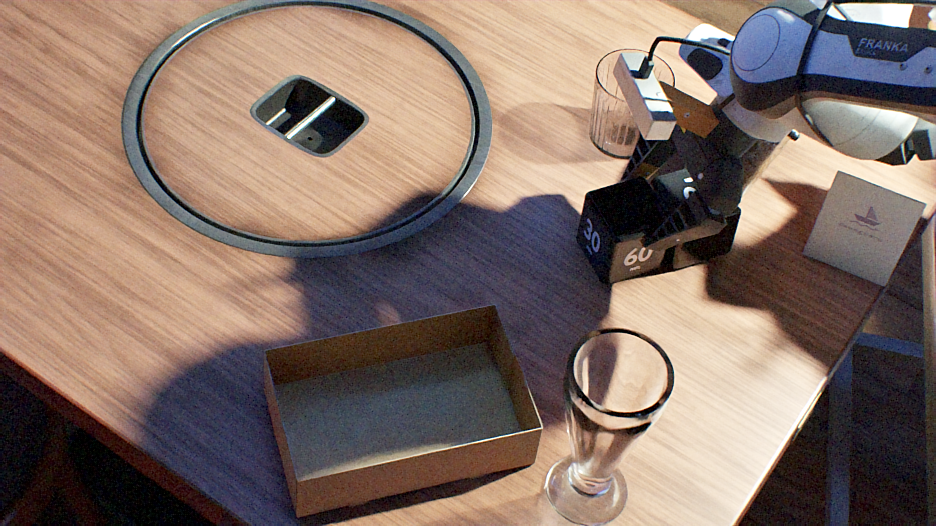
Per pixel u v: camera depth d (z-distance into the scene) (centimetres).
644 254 136.3
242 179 143.1
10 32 154.0
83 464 203.4
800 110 109.7
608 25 162.8
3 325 129.1
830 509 193.8
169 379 126.8
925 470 215.2
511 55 158.1
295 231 139.2
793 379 132.5
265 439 123.7
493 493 122.1
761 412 129.8
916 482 213.7
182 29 156.4
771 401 130.7
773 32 109.9
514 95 154.0
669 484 124.1
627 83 124.1
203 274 134.8
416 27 159.7
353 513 119.7
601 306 136.2
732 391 131.0
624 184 137.2
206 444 122.8
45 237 136.1
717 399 130.3
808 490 211.2
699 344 134.2
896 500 211.3
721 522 122.0
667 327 135.2
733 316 136.8
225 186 142.3
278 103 153.4
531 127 151.1
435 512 120.4
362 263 137.2
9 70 150.2
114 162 143.0
